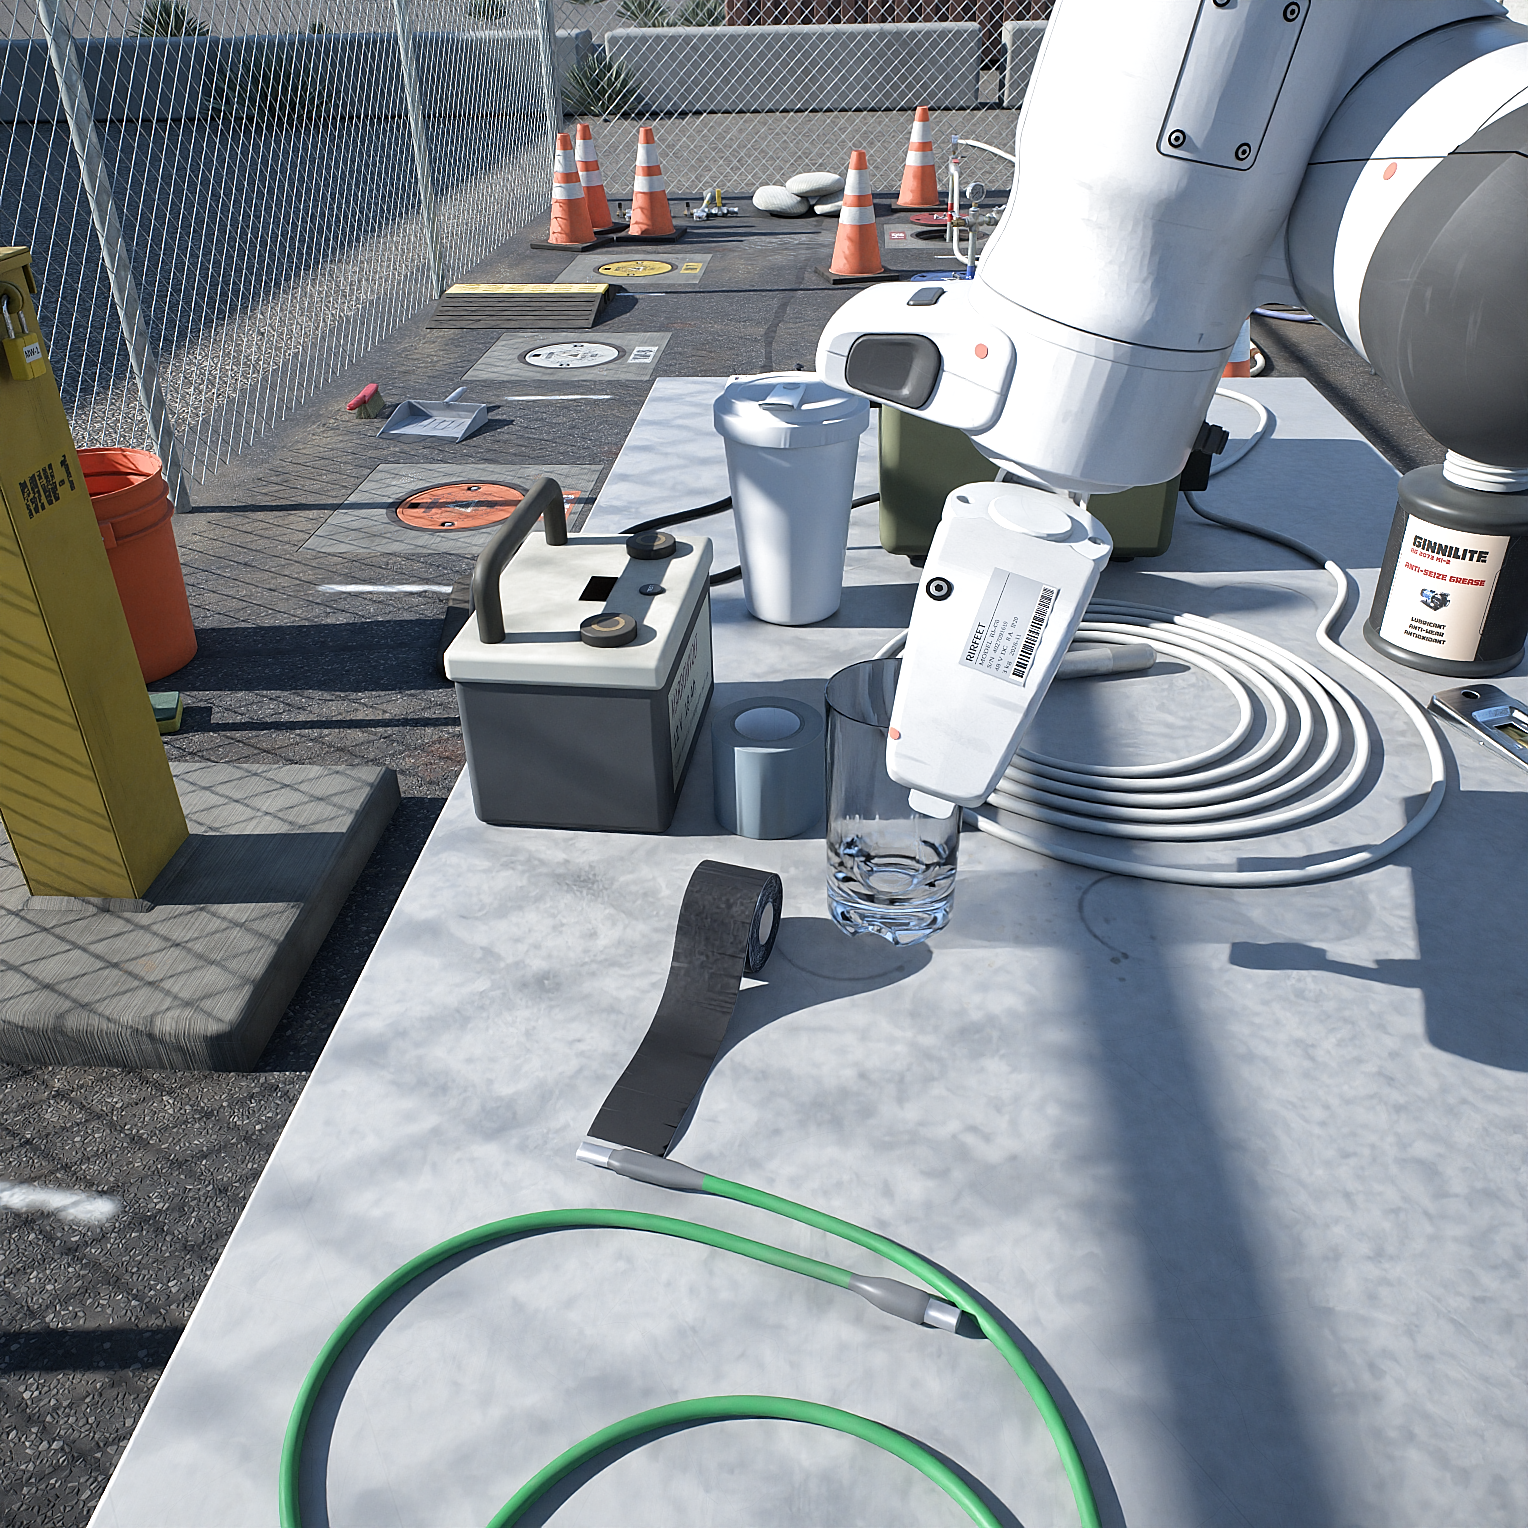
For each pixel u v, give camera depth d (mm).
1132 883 614
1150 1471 378
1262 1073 509
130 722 1717
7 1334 1289
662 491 1072
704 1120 494
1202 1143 480
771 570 829
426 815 2054
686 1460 383
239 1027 1566
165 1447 389
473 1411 397
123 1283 1336
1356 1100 497
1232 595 881
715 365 4253
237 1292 434
